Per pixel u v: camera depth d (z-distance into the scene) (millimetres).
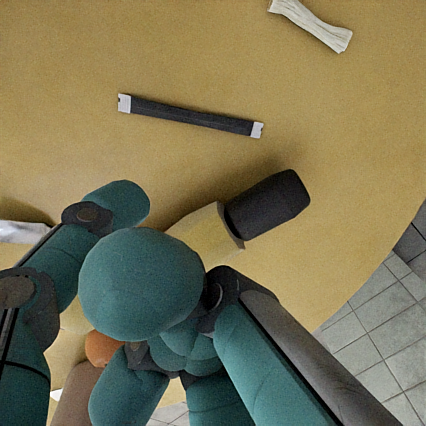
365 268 324
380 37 200
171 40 189
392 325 955
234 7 182
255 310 58
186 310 53
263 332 54
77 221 91
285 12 182
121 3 176
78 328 265
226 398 78
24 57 185
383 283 1057
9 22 175
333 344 1074
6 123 205
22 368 57
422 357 846
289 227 282
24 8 172
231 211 223
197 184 246
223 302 66
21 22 176
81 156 224
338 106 223
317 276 323
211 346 70
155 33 186
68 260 80
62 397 326
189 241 224
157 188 245
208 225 220
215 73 202
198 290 58
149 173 237
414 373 839
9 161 220
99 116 209
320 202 269
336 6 188
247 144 232
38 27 178
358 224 288
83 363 352
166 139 223
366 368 944
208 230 221
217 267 74
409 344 889
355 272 326
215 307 67
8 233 236
